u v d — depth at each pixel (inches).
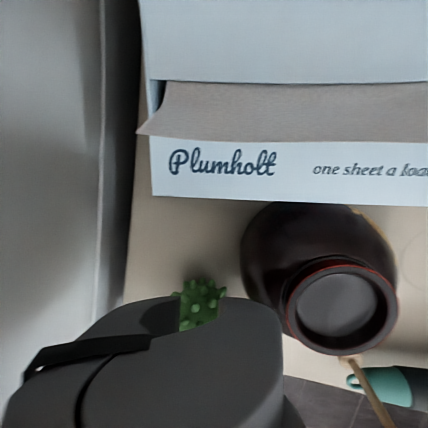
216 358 2.69
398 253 8.44
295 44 4.68
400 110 4.59
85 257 7.76
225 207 8.18
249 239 7.26
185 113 4.45
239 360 2.66
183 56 4.80
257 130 3.85
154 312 4.52
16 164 4.68
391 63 4.74
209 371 2.47
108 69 6.96
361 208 8.02
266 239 6.54
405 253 8.43
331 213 6.28
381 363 9.81
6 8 4.19
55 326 7.02
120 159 8.67
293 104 4.82
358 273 5.31
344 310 5.97
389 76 4.79
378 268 5.84
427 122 4.10
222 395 2.15
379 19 4.56
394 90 4.93
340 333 6.16
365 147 5.16
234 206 8.16
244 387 2.25
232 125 4.04
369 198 5.47
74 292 7.57
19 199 4.89
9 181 4.61
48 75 5.06
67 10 5.36
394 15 4.54
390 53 4.69
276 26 4.61
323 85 4.98
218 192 5.56
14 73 4.39
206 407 2.02
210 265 8.86
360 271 5.30
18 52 4.42
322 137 3.57
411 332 9.33
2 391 5.76
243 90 5.00
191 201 8.17
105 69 6.82
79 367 2.57
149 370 2.48
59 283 6.72
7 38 4.23
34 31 4.67
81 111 6.20
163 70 4.88
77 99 5.99
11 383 5.96
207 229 8.45
